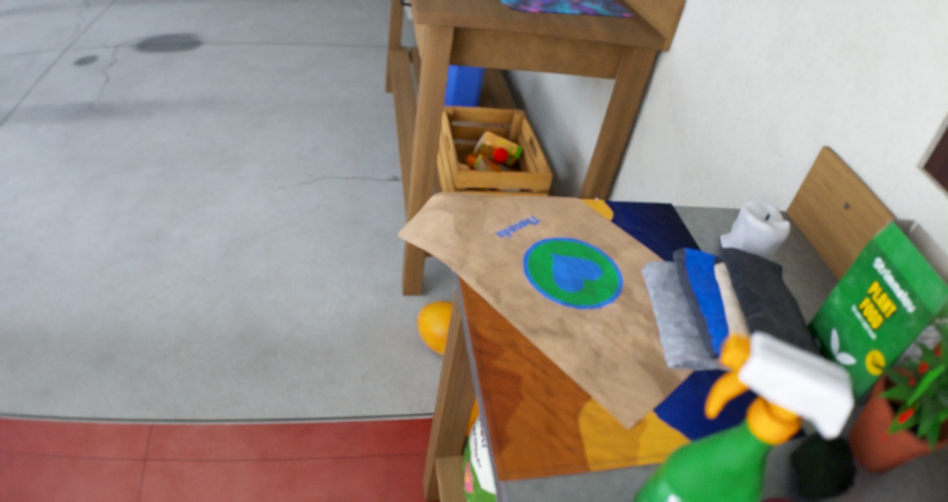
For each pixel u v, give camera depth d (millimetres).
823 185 795
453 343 863
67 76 2369
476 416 1306
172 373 1369
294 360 1470
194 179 1941
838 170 763
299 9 3260
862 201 720
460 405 979
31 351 1314
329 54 2832
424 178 1413
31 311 1404
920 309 503
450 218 716
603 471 497
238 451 1256
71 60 2491
